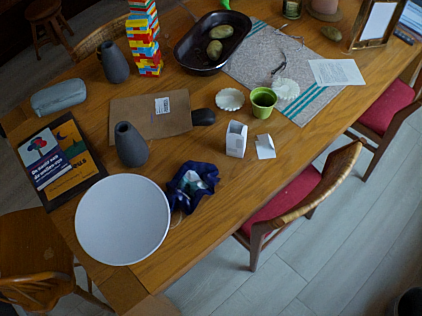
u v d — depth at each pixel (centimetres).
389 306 144.5
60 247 130.1
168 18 152.3
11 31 235.6
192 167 108.3
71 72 137.6
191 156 113.6
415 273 156.8
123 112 123.9
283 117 120.0
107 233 90.9
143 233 90.6
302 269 164.9
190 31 135.1
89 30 270.3
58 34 229.0
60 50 259.8
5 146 212.9
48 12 210.6
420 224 171.2
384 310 148.8
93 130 121.0
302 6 154.2
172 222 102.1
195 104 124.6
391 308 139.8
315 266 165.1
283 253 169.9
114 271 94.8
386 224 173.5
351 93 124.7
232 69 132.4
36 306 116.1
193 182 107.0
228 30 138.4
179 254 97.0
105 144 117.6
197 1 158.5
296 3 147.4
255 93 117.3
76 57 142.6
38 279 89.7
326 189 101.4
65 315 155.7
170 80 131.4
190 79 131.1
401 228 171.3
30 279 86.8
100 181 98.9
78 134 118.6
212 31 138.5
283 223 96.2
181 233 100.2
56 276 100.4
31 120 125.4
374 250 166.6
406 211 176.2
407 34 144.1
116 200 95.9
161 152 114.9
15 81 245.7
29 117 126.3
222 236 100.0
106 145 117.4
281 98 123.9
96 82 133.3
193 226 101.2
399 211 176.7
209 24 143.6
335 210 180.1
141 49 120.0
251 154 112.9
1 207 188.9
